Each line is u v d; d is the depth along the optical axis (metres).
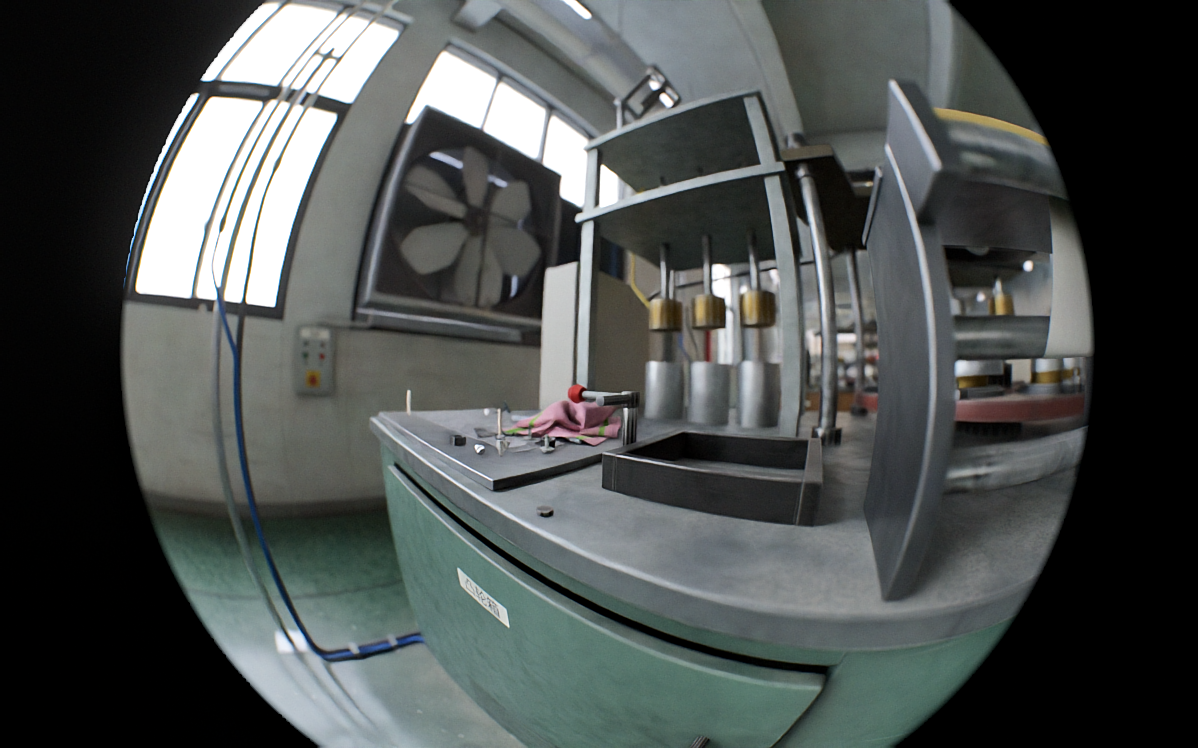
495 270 2.040
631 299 1.161
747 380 0.698
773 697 0.091
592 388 0.760
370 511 1.408
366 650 0.443
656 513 0.250
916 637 0.051
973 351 0.092
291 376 1.109
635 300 1.184
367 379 1.503
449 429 0.498
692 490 0.254
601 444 0.471
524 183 2.215
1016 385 0.251
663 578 0.153
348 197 1.321
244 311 0.379
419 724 0.261
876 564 0.114
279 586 0.310
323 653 0.324
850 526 0.174
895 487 0.121
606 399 0.336
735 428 0.673
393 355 1.647
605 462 0.311
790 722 0.074
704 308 0.778
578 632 0.185
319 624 0.441
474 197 1.755
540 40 2.336
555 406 0.546
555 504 0.265
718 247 0.904
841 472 0.302
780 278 0.500
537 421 0.523
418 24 1.302
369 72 1.206
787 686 0.090
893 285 0.146
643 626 0.723
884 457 0.159
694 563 0.168
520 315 2.077
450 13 1.490
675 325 0.849
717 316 0.769
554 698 0.197
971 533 0.085
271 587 0.437
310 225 1.148
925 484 0.084
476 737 0.286
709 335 4.770
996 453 0.072
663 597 0.148
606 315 1.038
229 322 0.768
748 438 0.384
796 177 0.493
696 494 0.252
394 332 1.711
